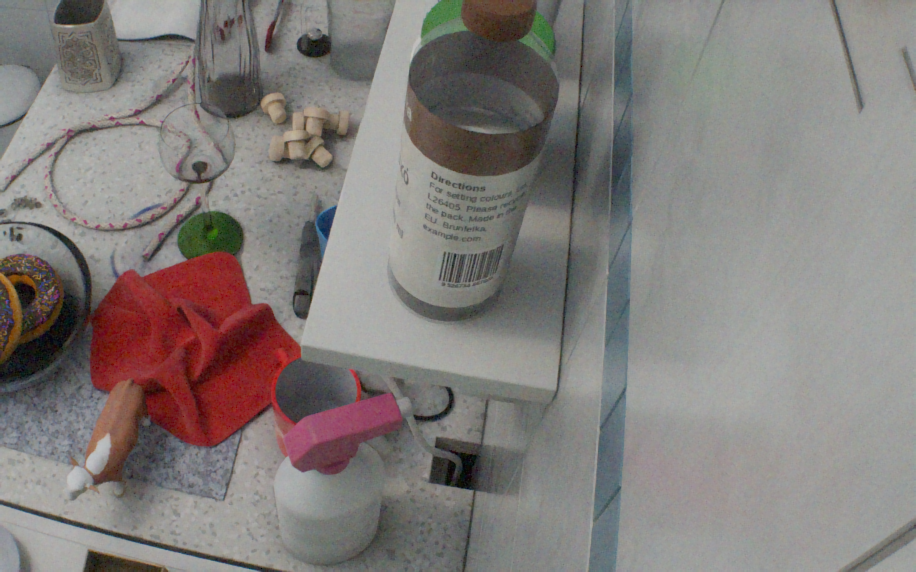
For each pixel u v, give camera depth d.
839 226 0.170
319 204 1.050
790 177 0.201
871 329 0.148
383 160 0.568
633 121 0.410
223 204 1.035
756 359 0.205
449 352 0.497
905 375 0.133
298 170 1.075
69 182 1.029
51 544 0.790
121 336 0.909
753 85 0.239
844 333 0.160
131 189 1.033
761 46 0.236
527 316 0.515
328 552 0.784
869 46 0.167
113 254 0.980
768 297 0.204
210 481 0.847
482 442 0.901
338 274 0.517
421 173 0.414
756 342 0.207
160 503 0.830
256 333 0.938
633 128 0.407
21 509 0.817
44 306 0.884
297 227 1.028
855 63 0.174
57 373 0.888
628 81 0.439
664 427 0.272
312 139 1.063
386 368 0.497
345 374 0.844
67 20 1.089
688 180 0.295
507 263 0.483
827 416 0.160
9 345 0.840
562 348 0.504
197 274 0.974
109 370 0.891
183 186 1.032
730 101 0.259
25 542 0.786
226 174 1.060
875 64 0.164
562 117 0.608
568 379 0.465
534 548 0.465
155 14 1.192
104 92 1.115
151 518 0.820
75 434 0.854
